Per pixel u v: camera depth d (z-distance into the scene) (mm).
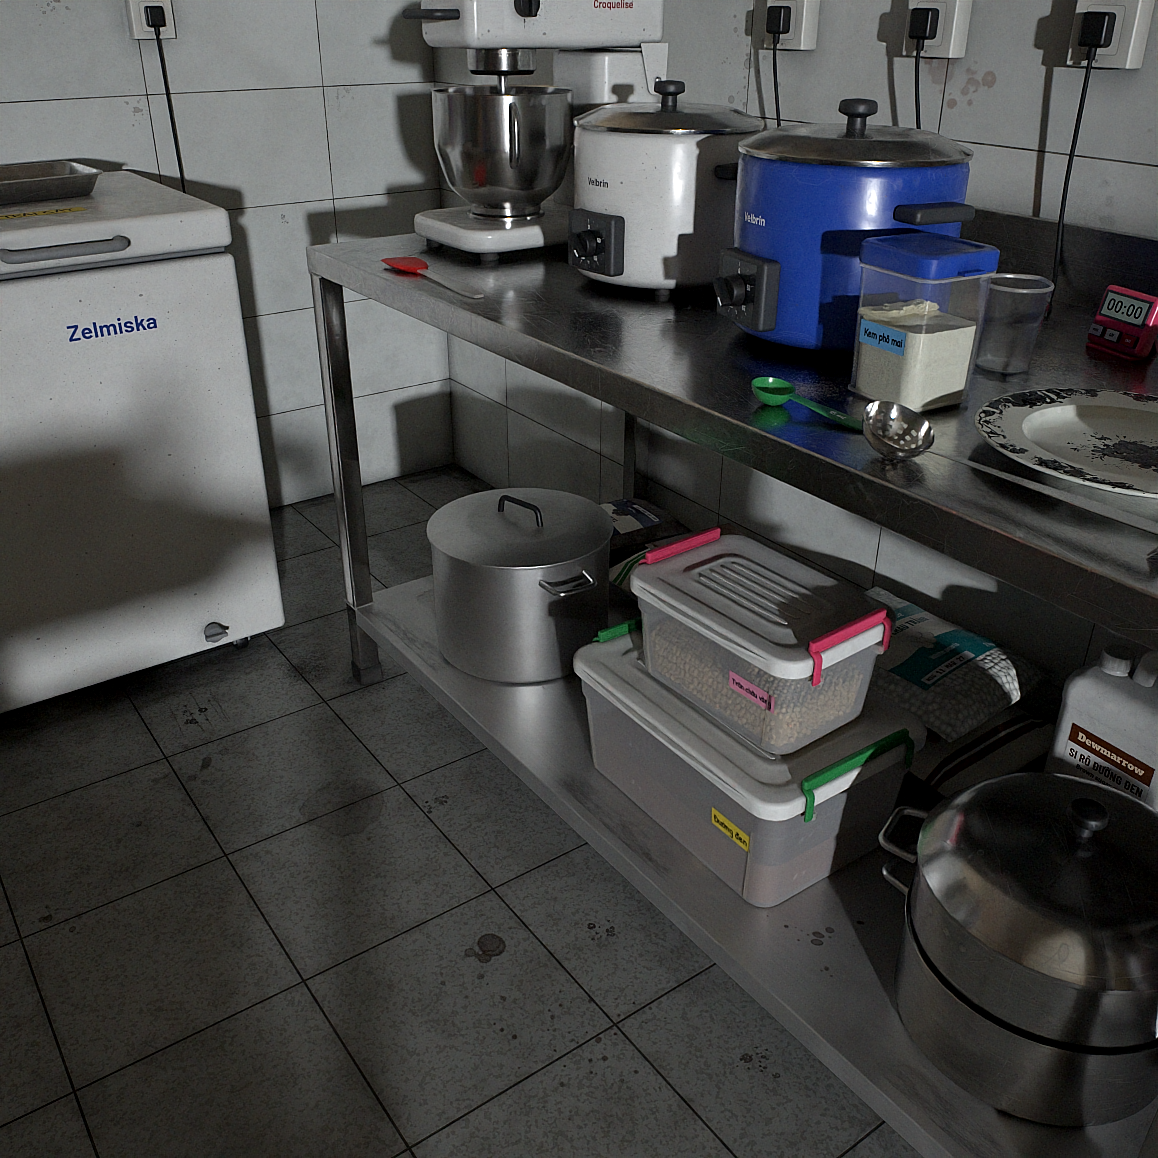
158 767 1851
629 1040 1369
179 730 1946
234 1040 1363
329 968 1468
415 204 2705
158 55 2233
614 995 1432
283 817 1741
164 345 1808
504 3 1499
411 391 2909
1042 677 1571
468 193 1641
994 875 1045
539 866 1647
